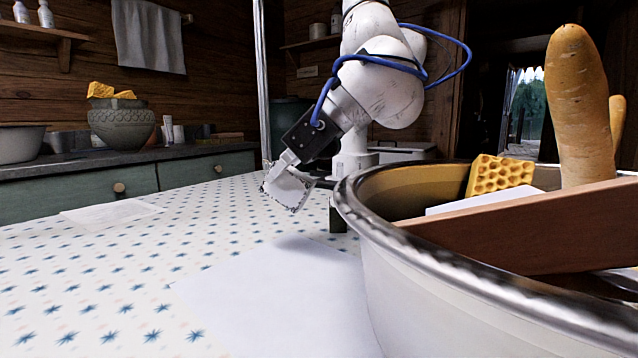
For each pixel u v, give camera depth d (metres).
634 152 1.369
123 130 0.943
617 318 0.073
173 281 0.332
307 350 0.228
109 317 0.271
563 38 0.139
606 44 1.907
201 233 0.477
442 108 1.710
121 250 0.417
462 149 4.176
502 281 0.092
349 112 0.315
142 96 1.443
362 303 0.285
